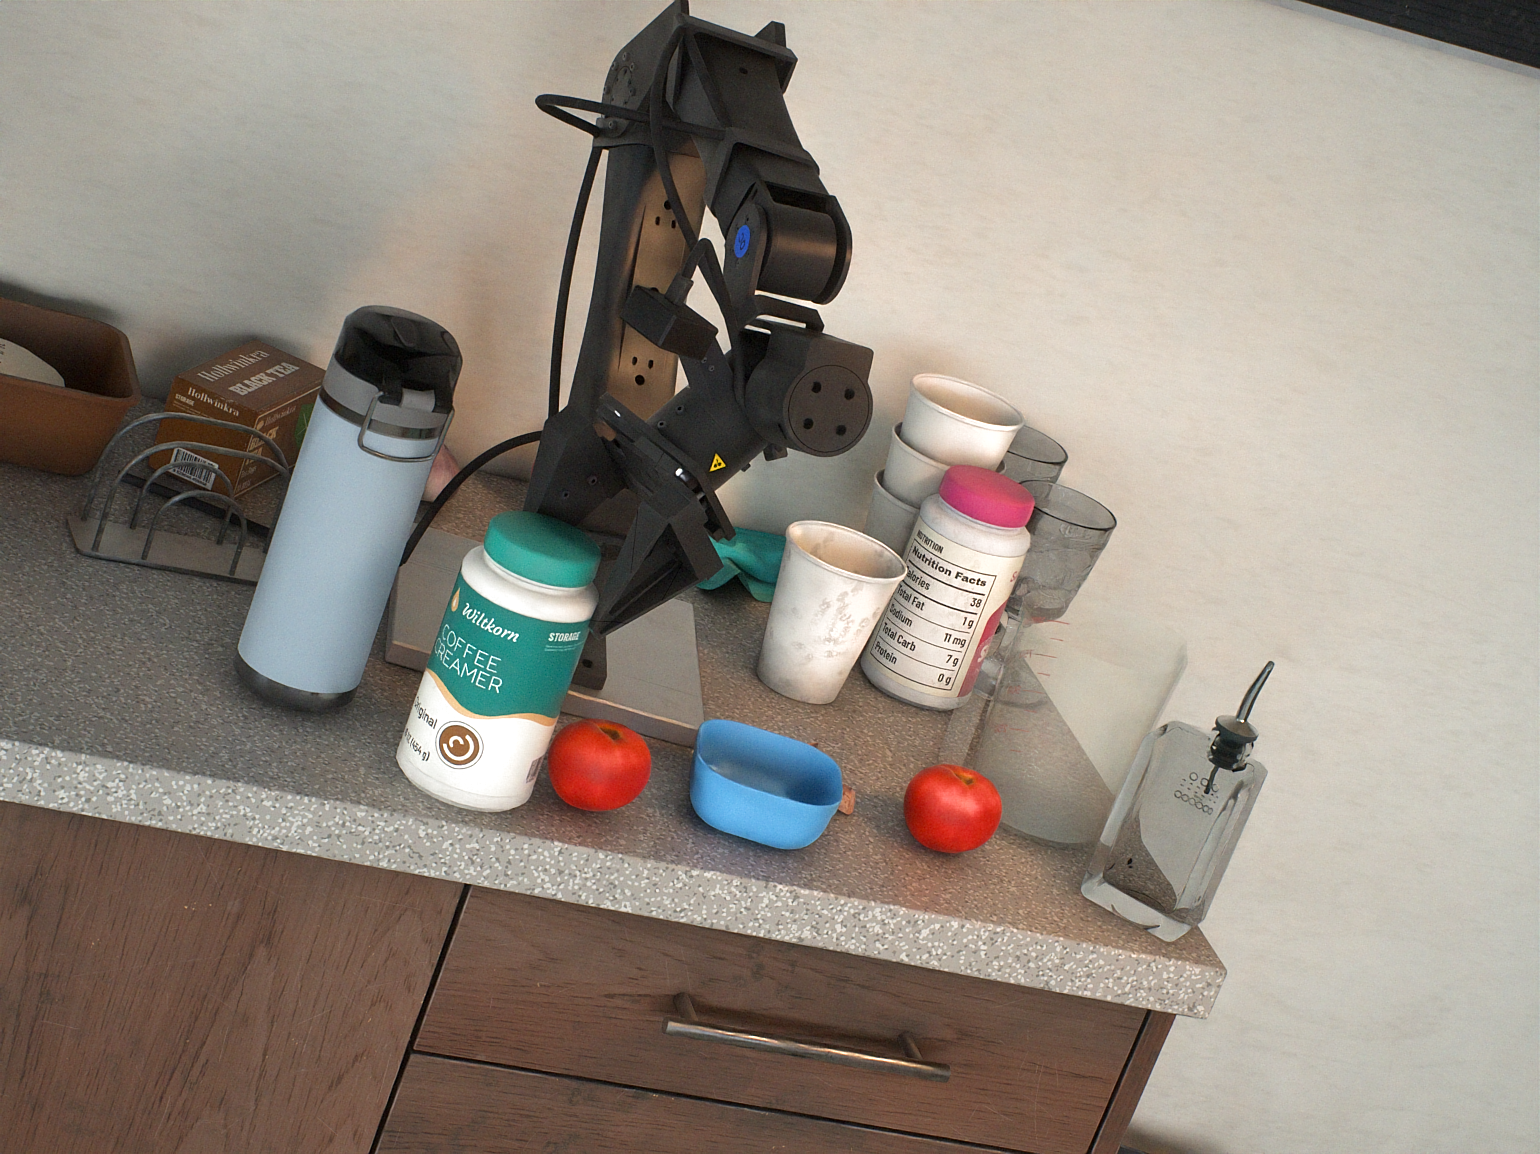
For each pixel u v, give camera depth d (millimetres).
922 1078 2531
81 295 2803
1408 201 3025
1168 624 3144
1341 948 3329
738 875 2434
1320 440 3101
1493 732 3267
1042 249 2968
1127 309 3008
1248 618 3160
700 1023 2474
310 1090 2473
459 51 2789
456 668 2360
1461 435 3130
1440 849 3307
